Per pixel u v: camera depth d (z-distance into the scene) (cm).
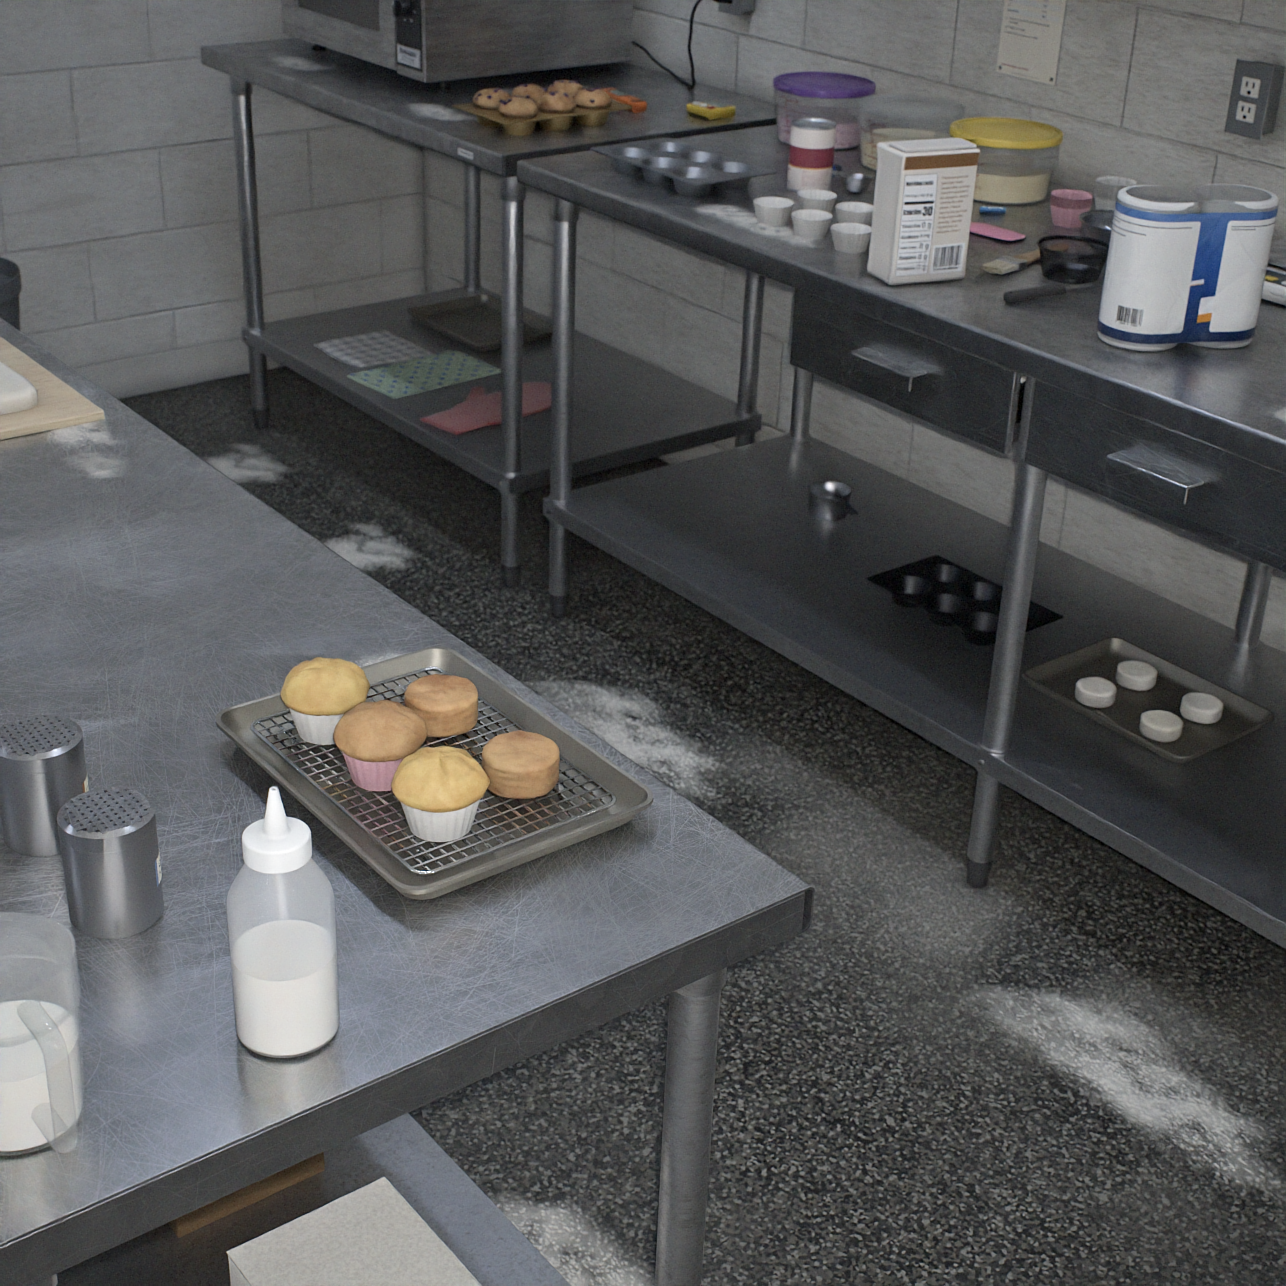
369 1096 126.5
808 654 316.5
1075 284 282.9
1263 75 296.8
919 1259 229.4
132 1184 116.8
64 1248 115.2
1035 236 306.4
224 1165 120.8
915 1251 230.5
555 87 371.8
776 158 348.7
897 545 355.3
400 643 181.7
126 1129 121.1
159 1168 118.1
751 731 341.6
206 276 482.6
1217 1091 258.7
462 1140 245.0
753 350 406.9
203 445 454.4
